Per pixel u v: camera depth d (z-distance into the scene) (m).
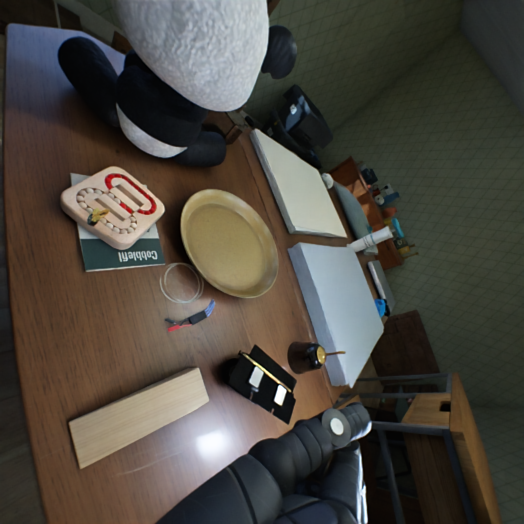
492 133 1.860
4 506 0.464
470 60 1.882
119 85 0.257
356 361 0.566
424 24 1.778
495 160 1.873
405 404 1.782
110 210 0.263
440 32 1.887
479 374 2.108
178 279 0.322
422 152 2.285
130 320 0.252
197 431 0.260
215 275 0.369
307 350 0.418
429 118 2.191
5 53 0.235
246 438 0.305
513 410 1.887
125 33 0.212
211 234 0.395
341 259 0.755
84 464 0.172
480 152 1.942
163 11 0.183
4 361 0.561
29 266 0.196
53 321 0.196
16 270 0.187
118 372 0.223
